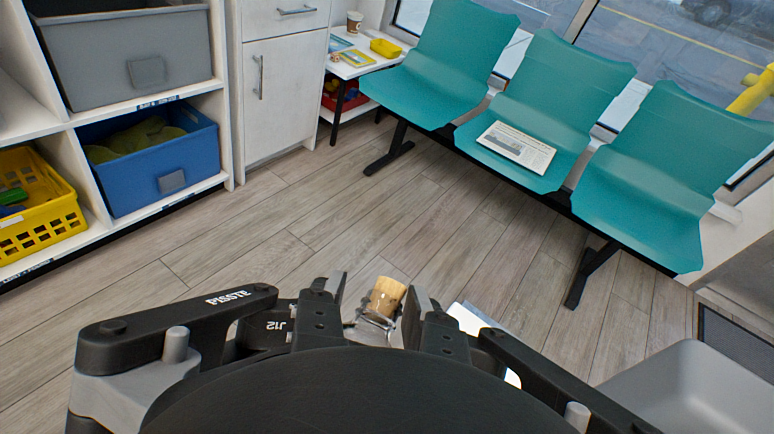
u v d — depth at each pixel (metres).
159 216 1.398
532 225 1.896
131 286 1.194
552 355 1.367
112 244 1.285
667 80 1.385
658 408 0.283
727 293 1.808
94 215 1.227
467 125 1.544
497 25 1.632
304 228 1.535
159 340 0.085
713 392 0.267
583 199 1.348
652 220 1.396
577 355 1.391
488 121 1.668
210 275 1.285
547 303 1.542
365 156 1.997
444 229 1.724
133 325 0.085
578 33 1.635
